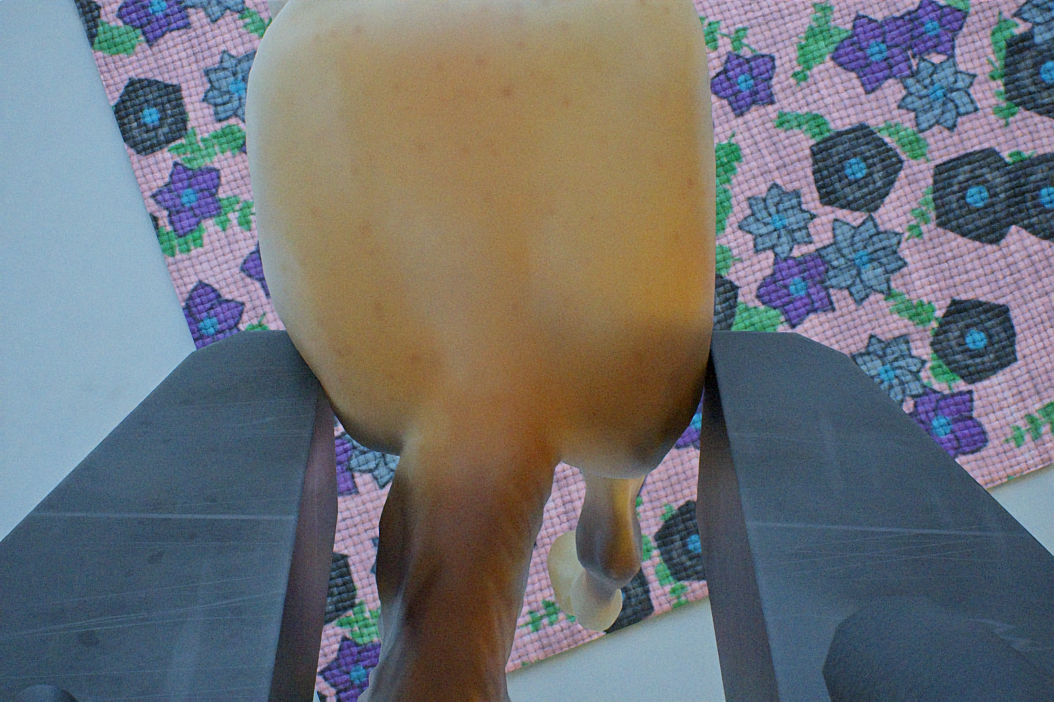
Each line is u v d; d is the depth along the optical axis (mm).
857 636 69
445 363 186
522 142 182
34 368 357
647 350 189
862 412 195
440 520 188
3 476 354
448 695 195
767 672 162
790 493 182
